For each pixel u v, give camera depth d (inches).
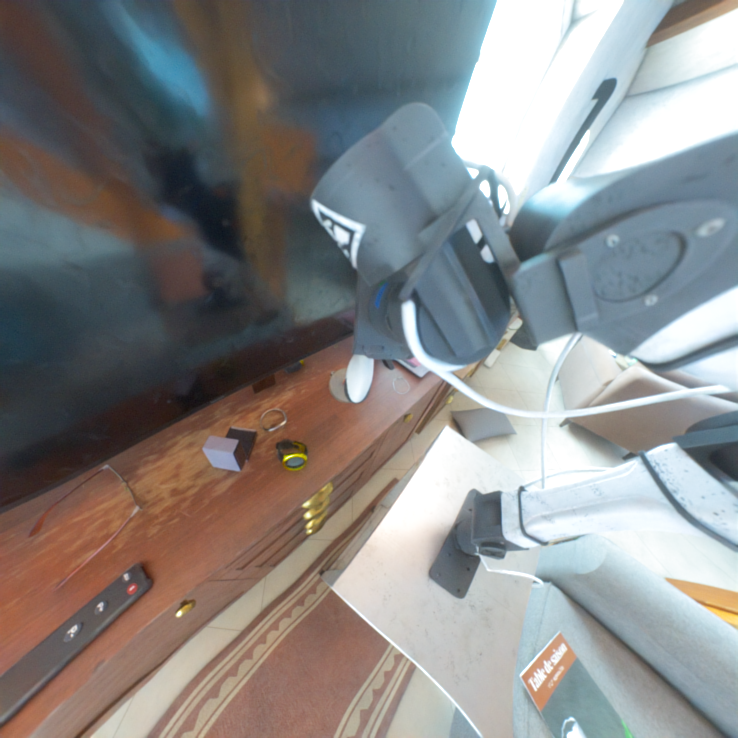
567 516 8.04
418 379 26.56
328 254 15.88
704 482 5.30
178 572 11.56
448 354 4.72
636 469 6.66
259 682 25.73
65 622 8.95
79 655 8.77
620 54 57.51
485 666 10.14
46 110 5.13
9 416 7.68
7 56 4.76
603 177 2.44
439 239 3.35
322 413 21.50
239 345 15.24
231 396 21.34
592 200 2.29
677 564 43.21
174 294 10.38
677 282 2.27
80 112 5.36
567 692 19.04
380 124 11.73
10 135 5.05
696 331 2.68
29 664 8.29
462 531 14.15
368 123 11.24
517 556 14.48
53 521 11.73
